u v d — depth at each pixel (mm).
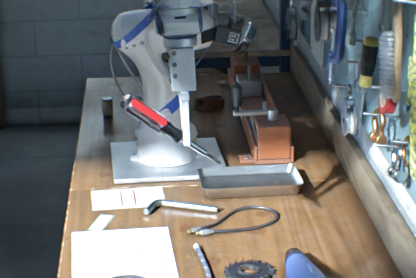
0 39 5706
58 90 5829
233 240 2228
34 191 4926
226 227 2293
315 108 3024
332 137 2767
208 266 2110
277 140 2651
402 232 2038
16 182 5039
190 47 1903
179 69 1906
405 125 1935
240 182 2526
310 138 2854
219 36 1909
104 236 2250
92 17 5708
